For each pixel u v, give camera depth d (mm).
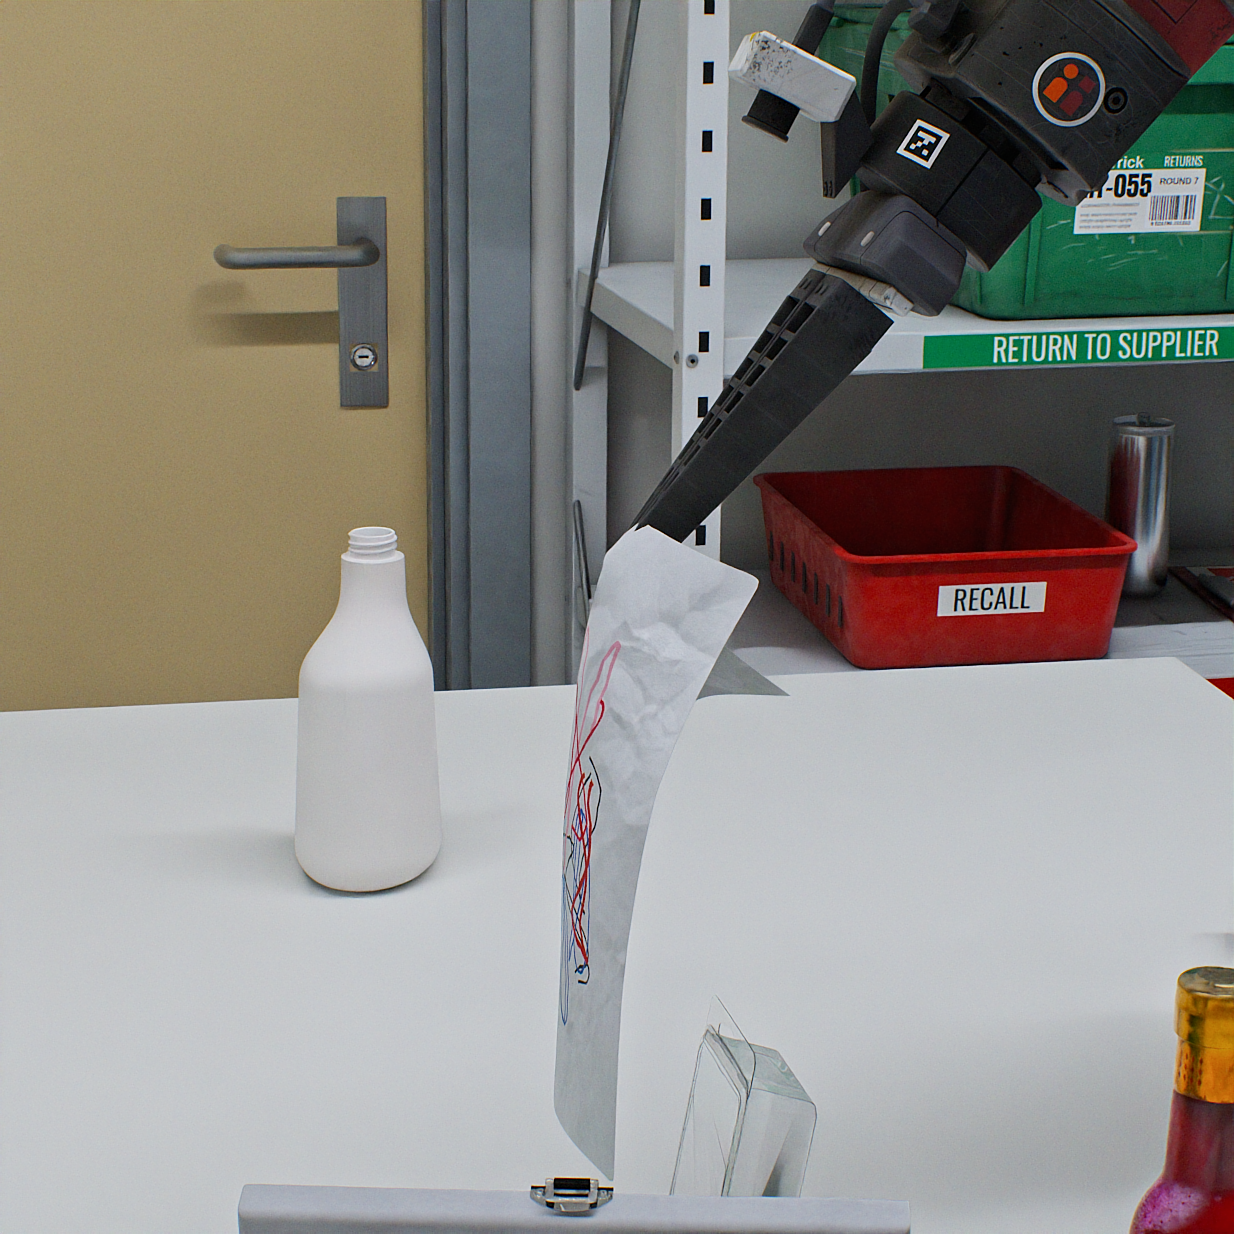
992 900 1582
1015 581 2281
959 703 1950
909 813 1725
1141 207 2196
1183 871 1630
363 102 2490
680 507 946
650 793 913
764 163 2524
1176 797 1758
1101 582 2296
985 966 1488
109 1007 1426
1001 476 2587
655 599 935
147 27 2432
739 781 1782
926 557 2252
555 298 2513
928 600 2272
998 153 916
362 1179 1243
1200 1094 967
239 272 2505
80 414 2506
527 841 1670
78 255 2469
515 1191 849
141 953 1496
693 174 2080
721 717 1914
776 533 2498
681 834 1685
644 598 937
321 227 2510
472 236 2470
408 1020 1413
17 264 2459
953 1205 1223
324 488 2573
